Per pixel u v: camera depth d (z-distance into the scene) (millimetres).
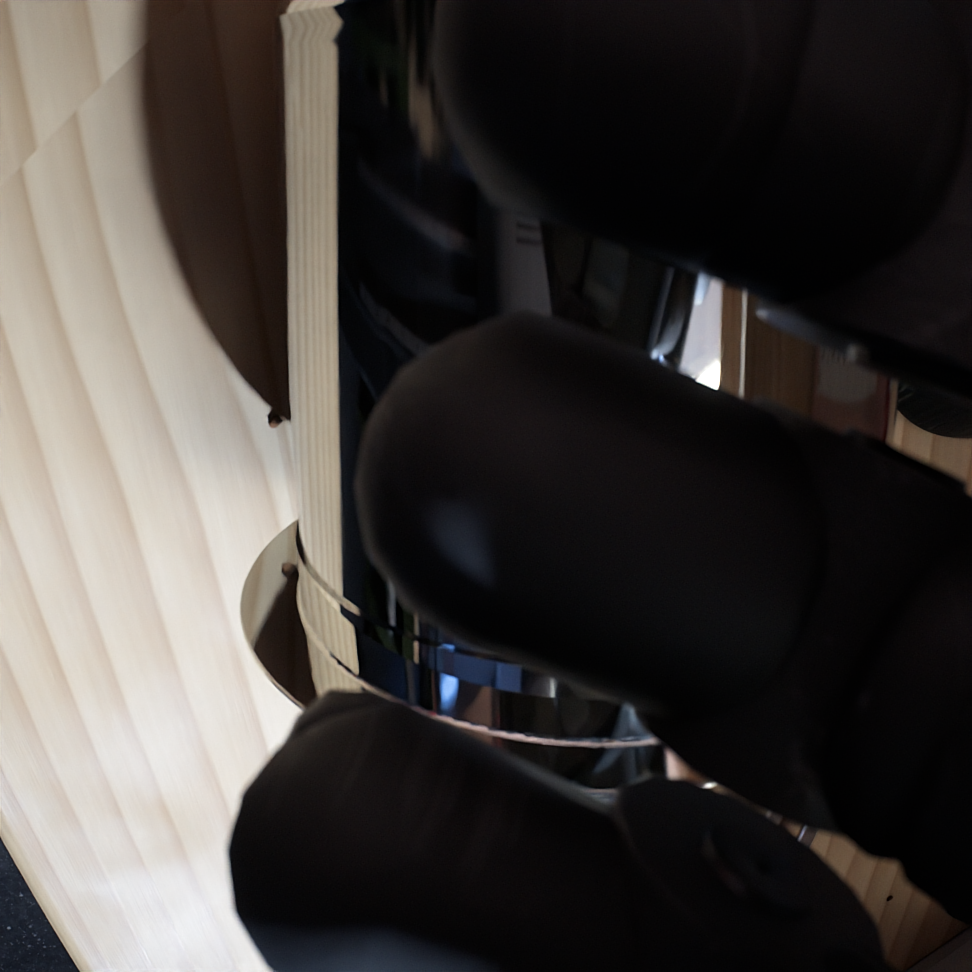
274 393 148
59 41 114
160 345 137
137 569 151
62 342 131
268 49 125
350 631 106
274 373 147
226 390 145
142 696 161
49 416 135
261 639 115
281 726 176
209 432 146
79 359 133
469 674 98
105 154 123
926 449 219
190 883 185
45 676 152
